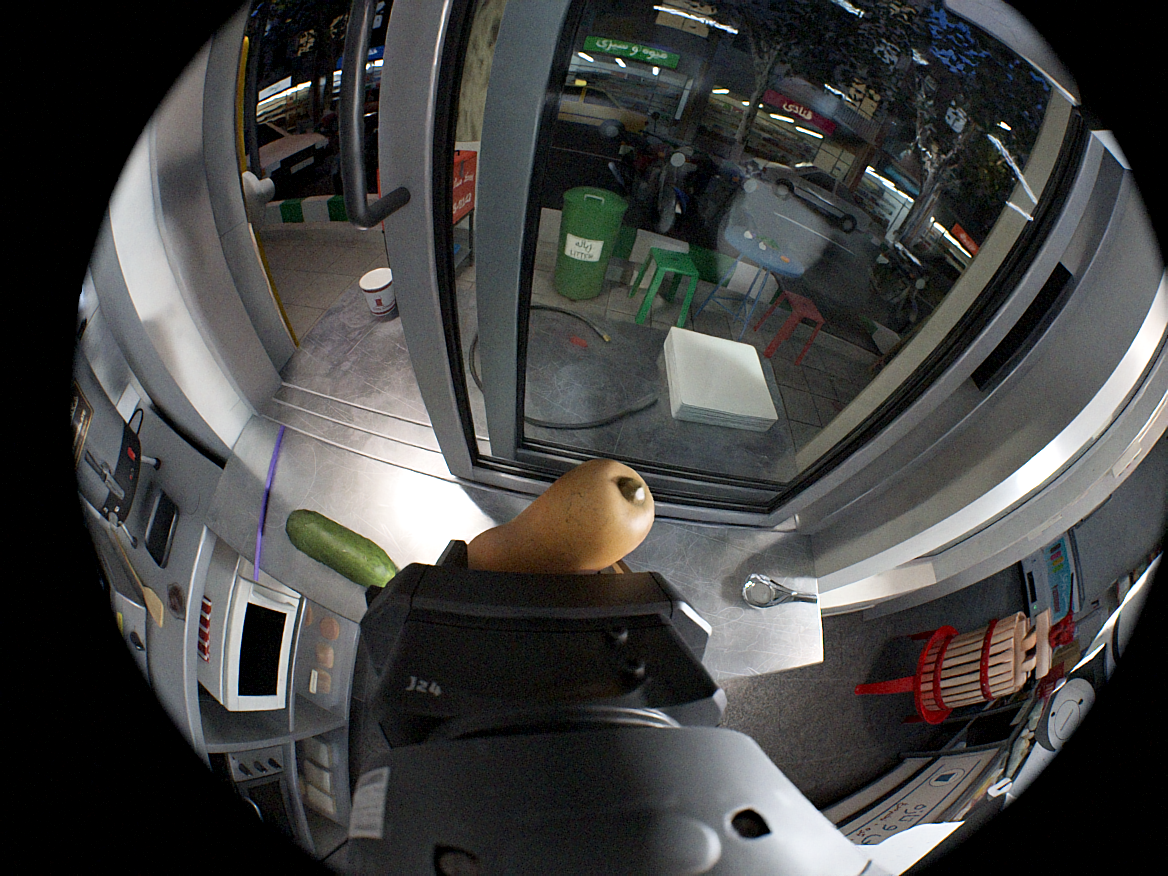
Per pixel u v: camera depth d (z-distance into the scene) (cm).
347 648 65.6
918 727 80.3
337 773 30.5
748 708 94.7
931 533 25.6
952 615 132.4
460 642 6.6
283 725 23.0
